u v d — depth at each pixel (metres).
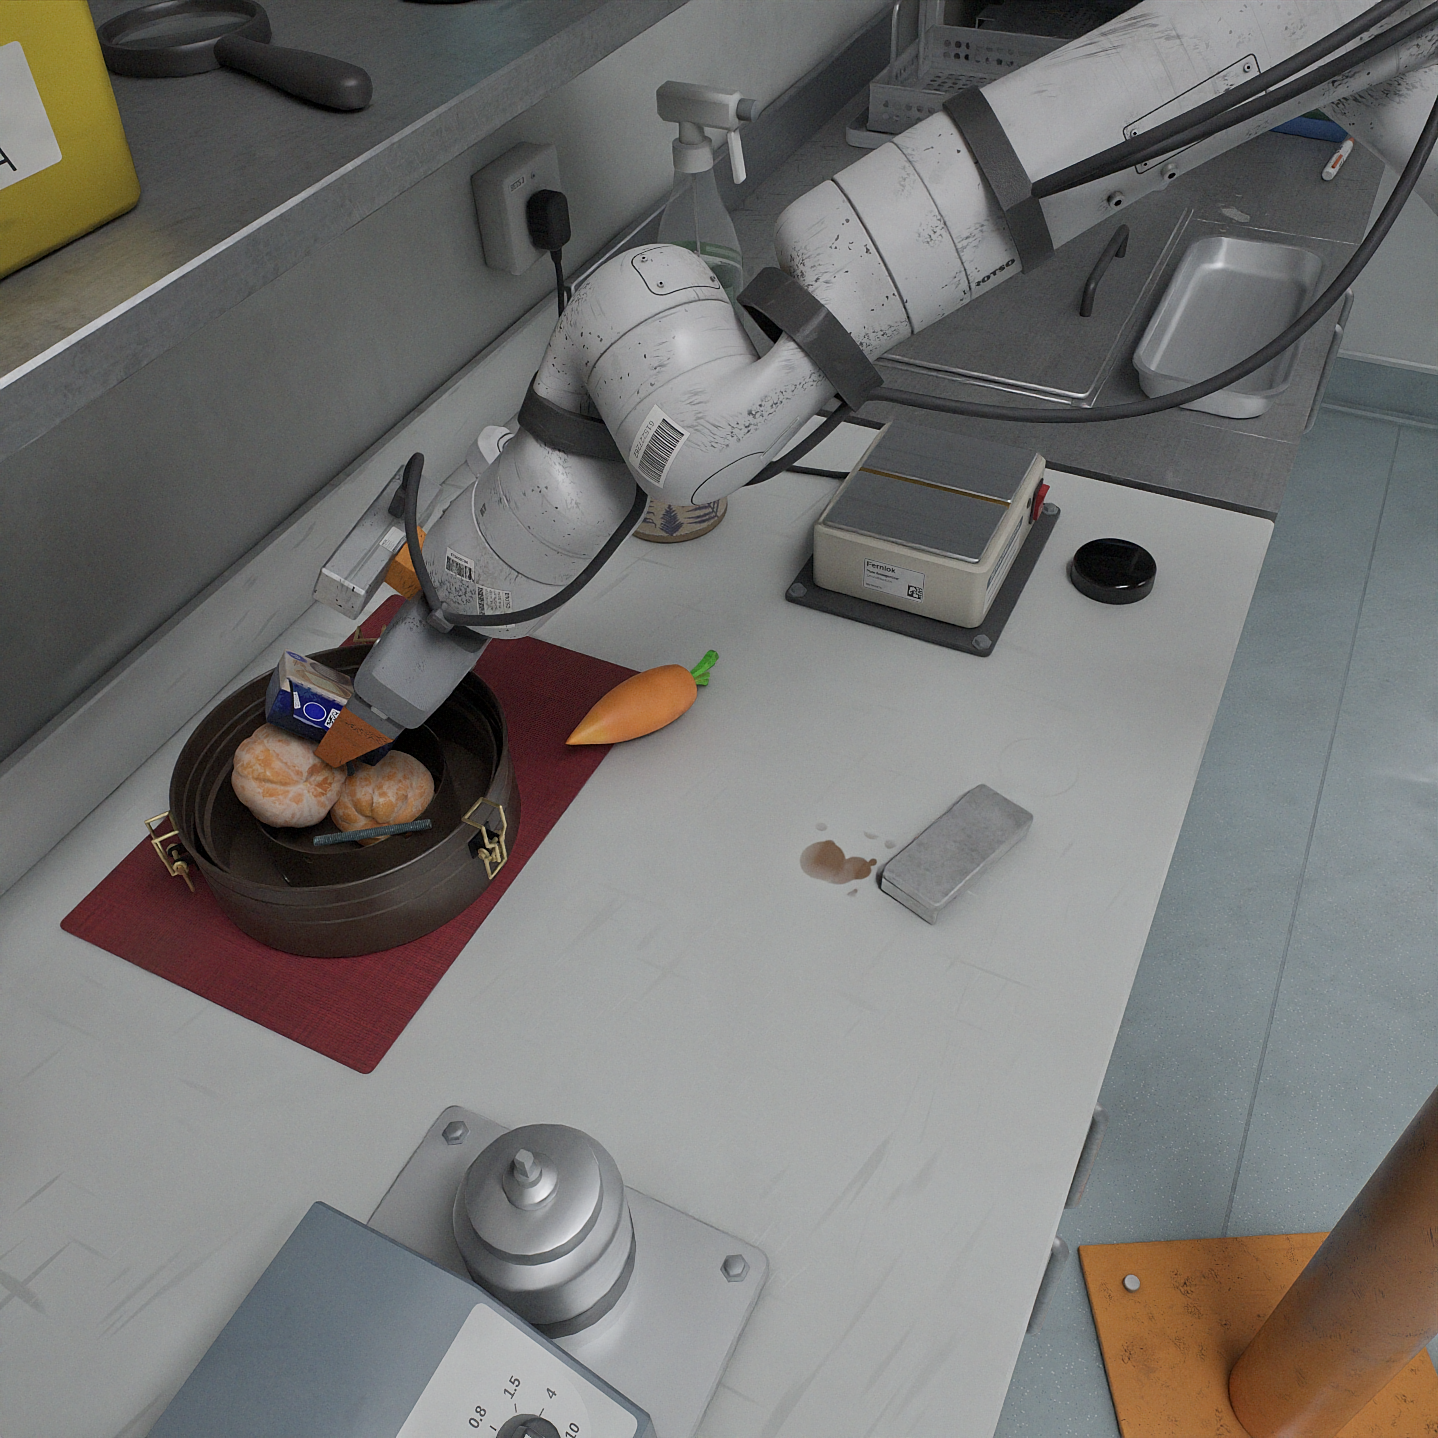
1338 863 1.944
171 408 0.870
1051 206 0.482
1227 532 1.057
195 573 0.935
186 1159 0.706
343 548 0.632
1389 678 2.217
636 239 1.335
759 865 0.833
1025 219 0.477
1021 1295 0.637
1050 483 1.115
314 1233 0.564
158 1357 0.633
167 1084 0.739
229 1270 0.662
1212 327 1.282
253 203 0.516
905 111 1.607
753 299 0.500
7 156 0.456
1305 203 1.477
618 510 0.572
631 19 0.699
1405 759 2.085
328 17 0.679
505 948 0.796
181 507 0.904
